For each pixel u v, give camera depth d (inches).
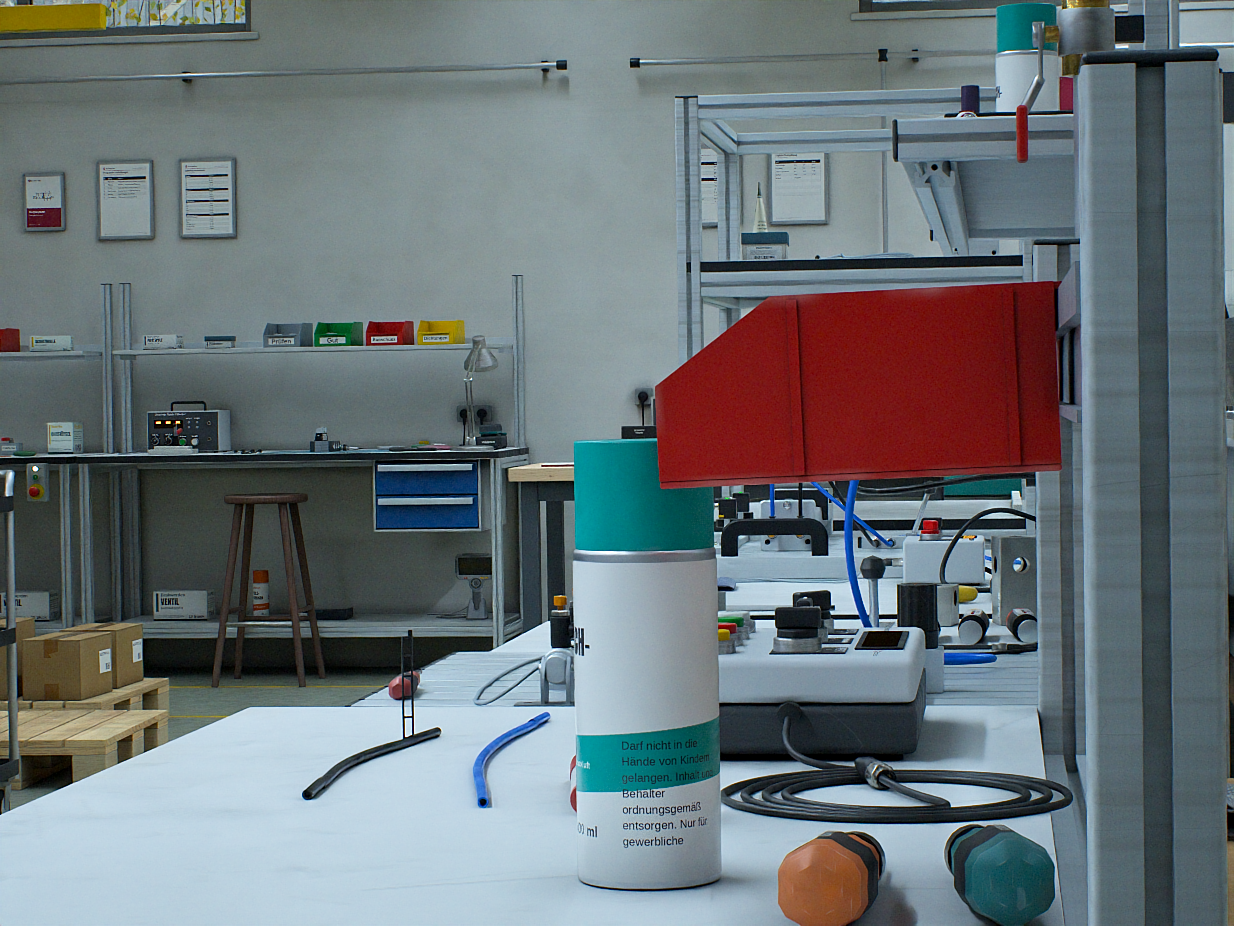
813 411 46.82
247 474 487.41
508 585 482.40
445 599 483.78
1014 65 122.56
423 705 90.69
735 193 228.18
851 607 145.37
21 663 388.94
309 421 485.85
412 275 483.04
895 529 197.56
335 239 484.50
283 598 487.20
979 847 48.12
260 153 485.69
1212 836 34.60
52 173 489.71
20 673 388.43
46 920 50.14
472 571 469.55
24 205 490.46
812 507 173.26
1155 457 35.04
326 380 485.31
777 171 474.58
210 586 488.70
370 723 79.45
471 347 467.28
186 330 488.06
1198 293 34.46
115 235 488.63
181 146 487.34
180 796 65.49
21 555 492.63
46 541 492.03
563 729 77.33
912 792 62.83
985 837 48.69
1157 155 34.95
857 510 212.22
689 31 476.27
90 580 462.01
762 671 69.80
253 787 66.80
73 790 66.77
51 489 491.68
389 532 484.66
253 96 485.59
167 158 487.69
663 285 477.89
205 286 487.46
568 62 478.88
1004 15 122.88
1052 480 79.16
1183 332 34.49
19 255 491.31
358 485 485.10
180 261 487.88
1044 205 117.31
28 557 492.49
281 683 459.45
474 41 480.72
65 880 54.28
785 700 69.81
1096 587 34.70
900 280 197.48
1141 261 35.00
